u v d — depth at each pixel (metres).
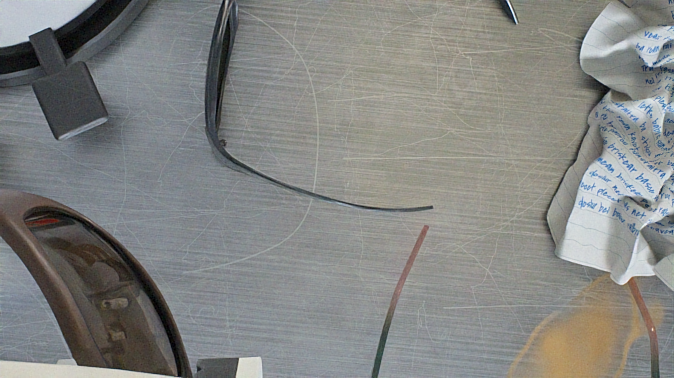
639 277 0.605
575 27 0.612
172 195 0.597
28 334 0.589
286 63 0.604
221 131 0.600
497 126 0.607
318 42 0.606
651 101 0.583
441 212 0.603
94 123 0.556
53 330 0.590
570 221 0.584
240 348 0.593
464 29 0.610
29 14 0.533
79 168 0.596
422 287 0.600
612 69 0.609
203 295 0.594
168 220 0.596
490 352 0.599
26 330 0.589
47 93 0.555
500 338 0.600
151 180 0.597
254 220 0.598
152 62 0.601
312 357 0.595
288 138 0.602
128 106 0.599
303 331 0.595
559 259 0.604
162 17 0.603
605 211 0.592
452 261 0.601
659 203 0.575
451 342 0.598
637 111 0.586
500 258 0.602
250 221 0.598
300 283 0.597
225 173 0.599
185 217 0.597
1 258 0.591
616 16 0.592
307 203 0.600
